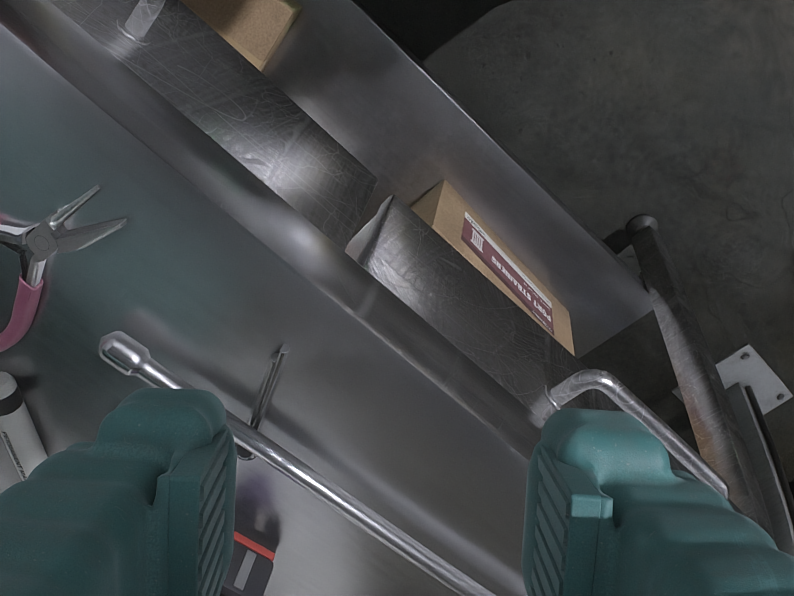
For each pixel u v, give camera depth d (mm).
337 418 304
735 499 615
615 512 128
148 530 117
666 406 1366
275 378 288
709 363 798
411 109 900
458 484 313
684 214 1139
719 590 88
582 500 120
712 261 1177
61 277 285
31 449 334
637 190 1130
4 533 92
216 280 272
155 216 260
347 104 911
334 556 360
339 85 899
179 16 374
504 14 1015
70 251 277
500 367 385
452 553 342
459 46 1052
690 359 803
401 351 280
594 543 120
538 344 445
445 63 1070
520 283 932
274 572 378
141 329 294
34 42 233
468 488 314
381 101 901
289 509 345
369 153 944
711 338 1262
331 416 303
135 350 282
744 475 627
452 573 327
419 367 282
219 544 142
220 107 343
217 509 137
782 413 1327
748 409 1226
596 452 138
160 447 135
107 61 259
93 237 260
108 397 322
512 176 927
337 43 869
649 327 1272
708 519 115
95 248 274
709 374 764
